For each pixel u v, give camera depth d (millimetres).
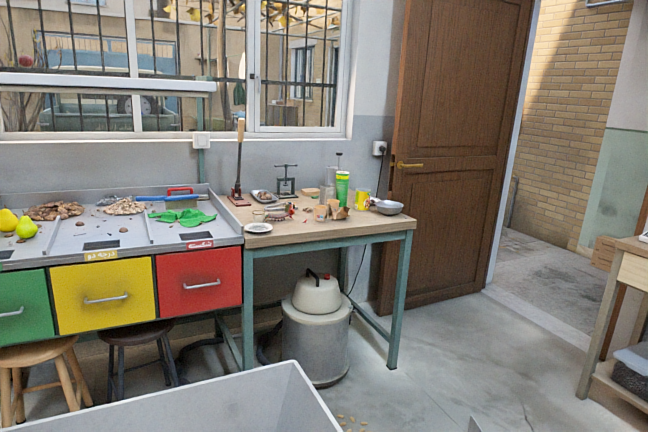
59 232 1588
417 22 2256
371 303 2947
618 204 3732
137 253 1462
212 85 1768
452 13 2356
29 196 1851
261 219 1874
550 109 4253
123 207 1857
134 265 1473
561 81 4118
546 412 1983
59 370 1541
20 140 1881
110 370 1816
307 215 1968
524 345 2527
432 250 2827
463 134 2659
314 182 2515
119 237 1570
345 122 2579
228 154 2239
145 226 1705
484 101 2664
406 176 2544
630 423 1932
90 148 1945
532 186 4525
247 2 2146
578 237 4101
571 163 4102
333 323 1956
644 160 3509
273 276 2578
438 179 2675
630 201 3638
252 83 2265
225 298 1667
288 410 387
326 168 2397
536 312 2932
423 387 2121
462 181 2774
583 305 3066
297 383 392
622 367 1929
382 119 2596
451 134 2611
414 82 2359
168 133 2151
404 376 2197
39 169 1878
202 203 2077
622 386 1940
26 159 1845
